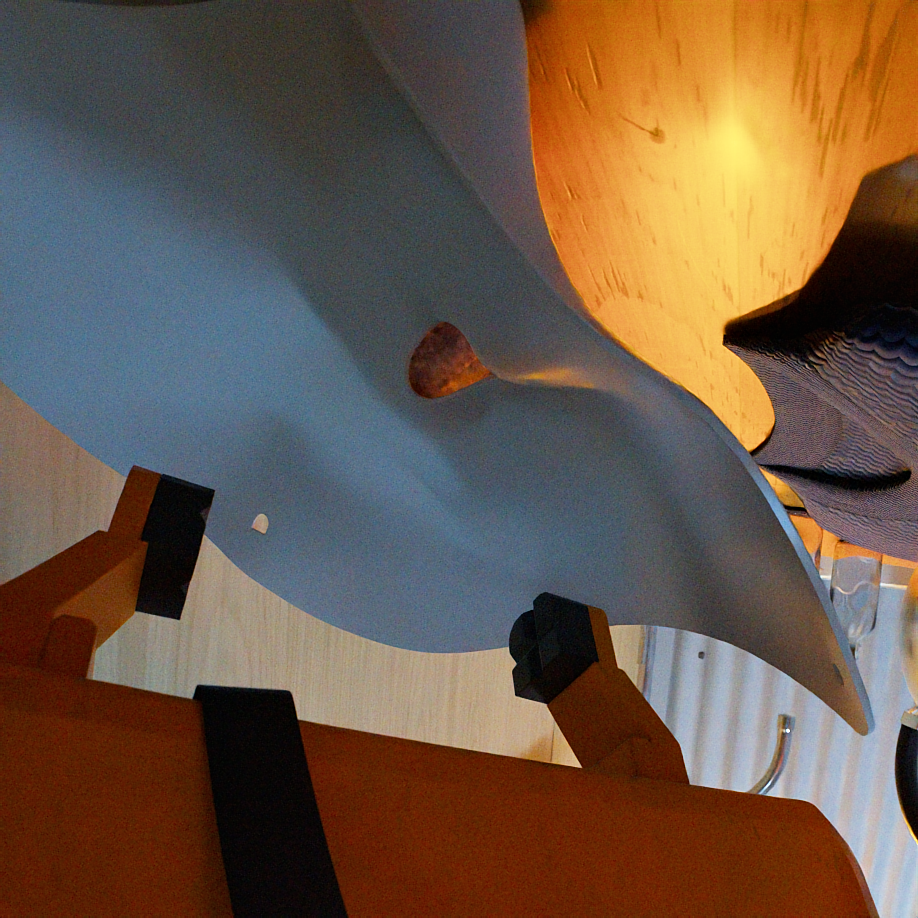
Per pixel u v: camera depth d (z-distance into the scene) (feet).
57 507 0.531
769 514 0.336
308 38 0.249
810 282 0.482
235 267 0.374
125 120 0.295
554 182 0.376
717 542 0.437
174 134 0.300
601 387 0.375
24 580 0.234
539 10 0.246
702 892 0.382
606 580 0.543
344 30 0.241
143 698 0.230
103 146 0.305
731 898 0.395
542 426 0.461
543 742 2.541
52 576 0.243
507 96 0.230
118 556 0.270
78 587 0.249
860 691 0.348
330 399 0.465
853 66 0.258
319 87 0.267
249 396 0.455
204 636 0.773
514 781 0.336
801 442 0.892
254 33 0.256
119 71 0.277
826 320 0.546
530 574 0.553
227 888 0.219
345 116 0.273
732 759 5.675
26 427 0.492
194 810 0.224
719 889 0.392
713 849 0.405
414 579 0.560
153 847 0.207
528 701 2.291
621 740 0.474
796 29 0.244
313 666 1.040
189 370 0.425
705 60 0.265
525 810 0.330
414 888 0.272
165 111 0.291
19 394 0.373
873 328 0.407
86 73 0.279
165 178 0.320
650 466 0.435
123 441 0.433
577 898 0.325
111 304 0.371
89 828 0.194
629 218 0.417
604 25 0.251
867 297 0.491
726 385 0.750
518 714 2.196
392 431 0.480
